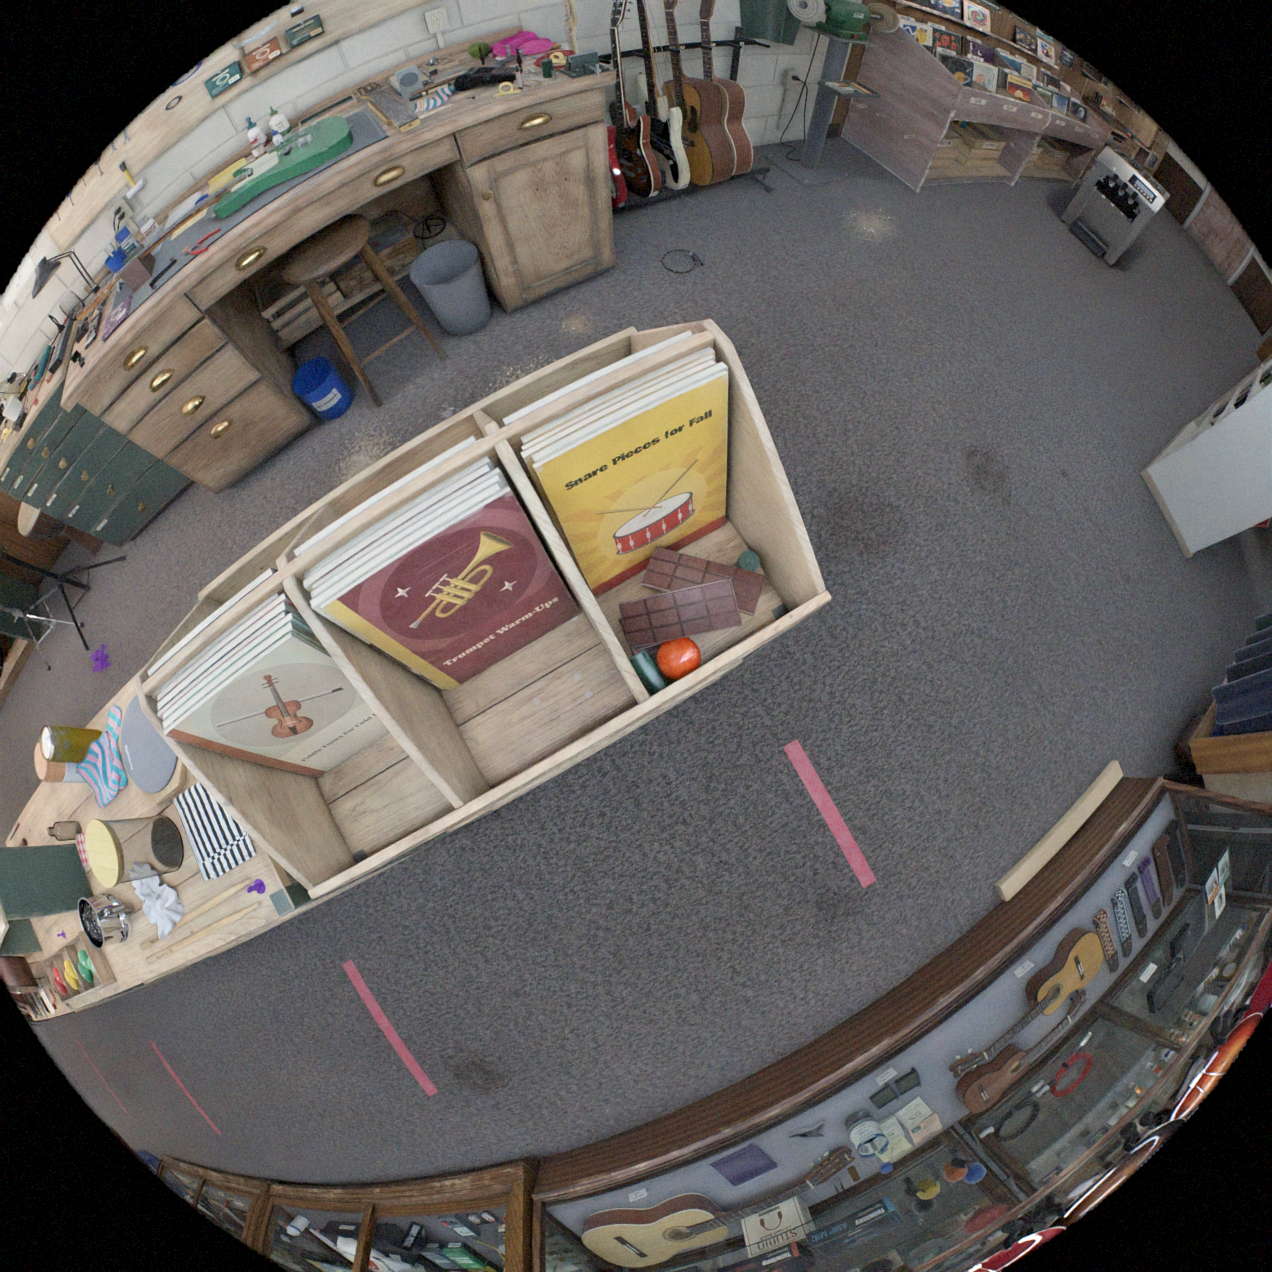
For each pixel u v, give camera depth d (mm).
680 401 521
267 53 500
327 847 664
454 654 681
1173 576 1577
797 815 1449
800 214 1877
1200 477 1341
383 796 730
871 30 1222
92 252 717
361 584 481
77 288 781
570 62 861
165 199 819
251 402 1337
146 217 816
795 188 1918
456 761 663
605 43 1170
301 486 1646
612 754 1484
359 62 826
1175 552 1597
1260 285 1484
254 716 529
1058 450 1667
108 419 958
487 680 761
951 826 1433
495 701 755
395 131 861
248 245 877
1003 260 1870
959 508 1616
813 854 1427
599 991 1359
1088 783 1442
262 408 1389
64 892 520
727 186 1912
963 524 1605
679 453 595
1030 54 1084
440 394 1699
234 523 1627
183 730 466
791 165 1944
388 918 1393
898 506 1614
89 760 607
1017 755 1467
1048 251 1915
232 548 1609
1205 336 1911
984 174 1926
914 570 1575
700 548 794
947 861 1413
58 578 1330
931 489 1627
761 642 638
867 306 1772
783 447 1651
